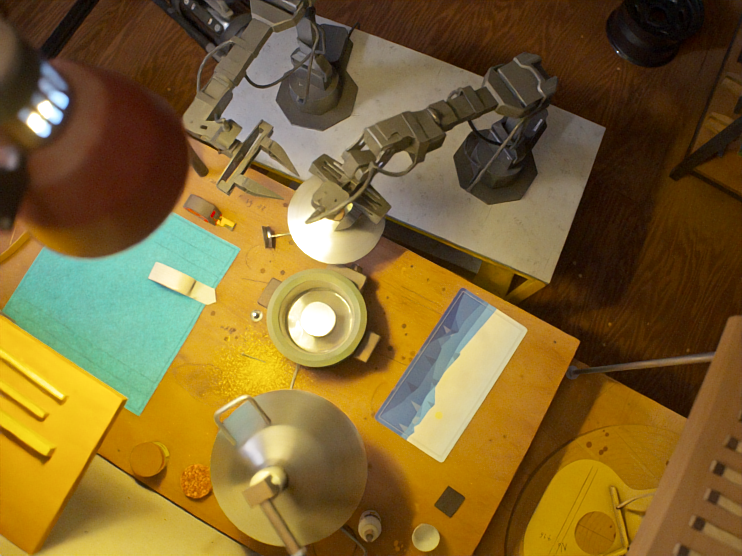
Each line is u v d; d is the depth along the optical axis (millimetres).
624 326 2040
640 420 1272
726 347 642
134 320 1142
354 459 857
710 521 582
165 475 1079
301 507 781
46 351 705
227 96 1005
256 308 1151
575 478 1220
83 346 1131
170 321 1142
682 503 586
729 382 615
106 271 1165
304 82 1355
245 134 1415
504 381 1118
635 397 1283
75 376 698
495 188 1371
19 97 315
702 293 2065
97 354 1127
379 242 1180
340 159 1398
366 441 1094
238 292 1159
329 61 1399
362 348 1031
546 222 1362
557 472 1226
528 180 1376
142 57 2293
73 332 1137
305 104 1371
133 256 1173
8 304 1150
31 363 702
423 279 1163
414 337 1138
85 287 1158
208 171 1214
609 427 1245
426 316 1147
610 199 2147
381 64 1456
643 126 2215
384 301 1154
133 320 1142
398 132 848
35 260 1171
